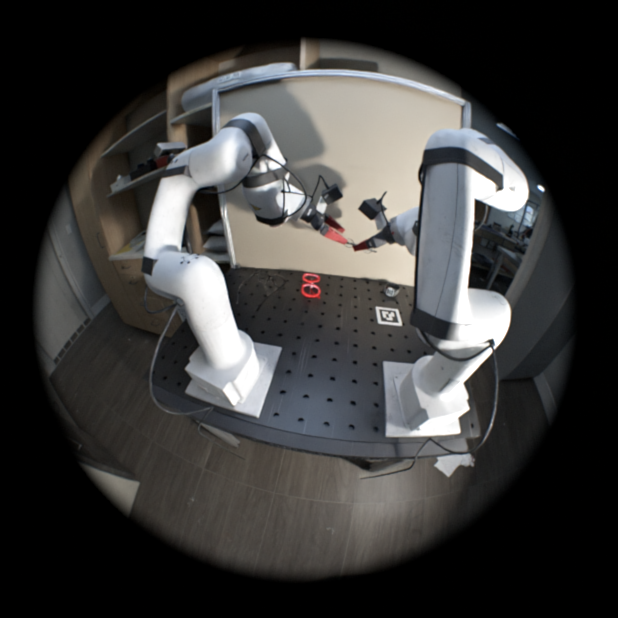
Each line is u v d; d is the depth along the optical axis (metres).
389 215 0.582
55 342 1.108
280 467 0.865
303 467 0.868
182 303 0.244
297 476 0.826
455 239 0.143
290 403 0.382
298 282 0.732
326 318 0.582
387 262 0.696
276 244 0.738
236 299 0.651
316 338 0.522
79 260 1.369
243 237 0.740
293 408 0.373
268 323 0.564
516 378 1.109
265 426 0.343
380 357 0.471
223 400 0.368
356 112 0.379
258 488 0.758
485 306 0.173
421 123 0.347
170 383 0.393
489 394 1.074
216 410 0.358
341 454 0.300
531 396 0.916
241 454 0.906
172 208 0.264
